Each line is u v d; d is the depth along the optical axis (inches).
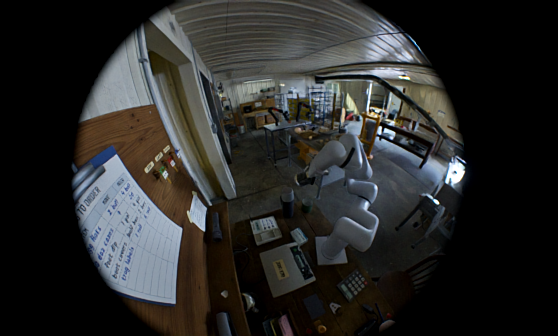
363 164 17.42
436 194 21.33
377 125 83.48
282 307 16.02
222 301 11.30
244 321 9.21
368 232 14.47
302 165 87.48
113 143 5.88
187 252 12.56
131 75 8.04
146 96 11.15
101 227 3.40
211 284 13.21
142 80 9.83
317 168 18.77
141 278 4.66
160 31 11.08
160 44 15.44
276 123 93.10
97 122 4.06
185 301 7.63
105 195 4.36
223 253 17.34
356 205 19.75
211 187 76.39
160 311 4.44
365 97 187.36
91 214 2.94
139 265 5.13
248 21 30.19
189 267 11.47
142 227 7.05
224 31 34.54
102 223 3.57
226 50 56.96
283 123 98.96
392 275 20.98
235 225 33.09
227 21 27.53
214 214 22.86
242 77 169.52
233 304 11.04
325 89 224.44
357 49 53.62
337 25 30.63
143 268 5.32
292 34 43.96
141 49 7.47
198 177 69.38
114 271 2.97
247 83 181.36
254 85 186.63
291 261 19.36
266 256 20.70
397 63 53.73
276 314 14.77
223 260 16.36
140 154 9.35
